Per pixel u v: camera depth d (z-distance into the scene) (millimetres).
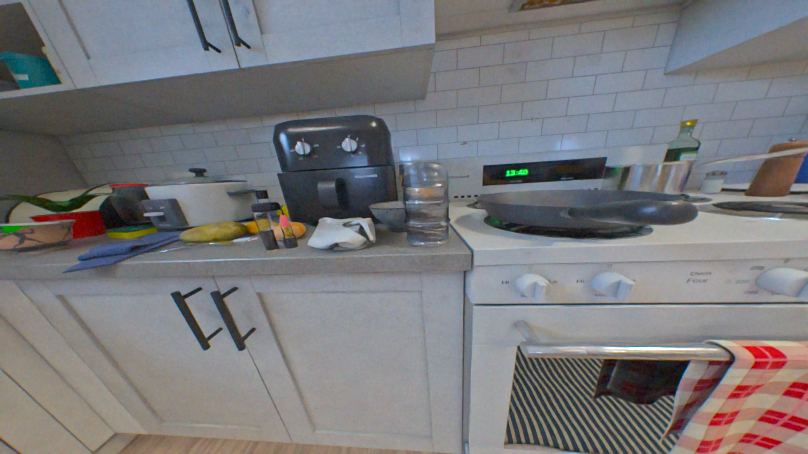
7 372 468
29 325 473
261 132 834
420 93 697
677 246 259
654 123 723
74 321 456
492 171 735
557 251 273
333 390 484
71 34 485
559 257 276
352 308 392
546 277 292
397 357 429
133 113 708
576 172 716
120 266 337
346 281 362
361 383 467
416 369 438
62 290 424
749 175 756
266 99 665
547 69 692
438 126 778
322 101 711
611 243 270
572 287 295
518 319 317
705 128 716
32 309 452
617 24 640
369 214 485
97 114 696
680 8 611
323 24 448
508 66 698
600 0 561
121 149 904
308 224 548
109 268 340
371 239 317
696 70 658
